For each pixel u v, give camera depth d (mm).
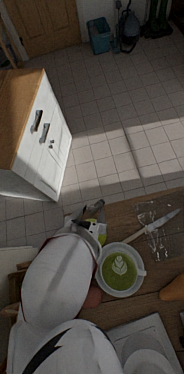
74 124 1849
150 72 1943
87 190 1569
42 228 1513
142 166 1567
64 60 2242
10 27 1965
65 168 1681
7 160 856
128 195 1497
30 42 2171
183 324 434
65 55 2275
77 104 1941
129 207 572
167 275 490
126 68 2021
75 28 2131
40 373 98
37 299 152
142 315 467
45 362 102
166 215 538
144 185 1505
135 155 1615
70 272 166
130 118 1767
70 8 1930
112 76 2010
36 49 2263
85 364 100
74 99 1974
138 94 1859
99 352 109
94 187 1569
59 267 166
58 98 2020
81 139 1769
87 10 1981
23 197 1628
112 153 1659
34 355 110
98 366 101
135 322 452
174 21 2162
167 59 1973
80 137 1779
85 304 451
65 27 2110
